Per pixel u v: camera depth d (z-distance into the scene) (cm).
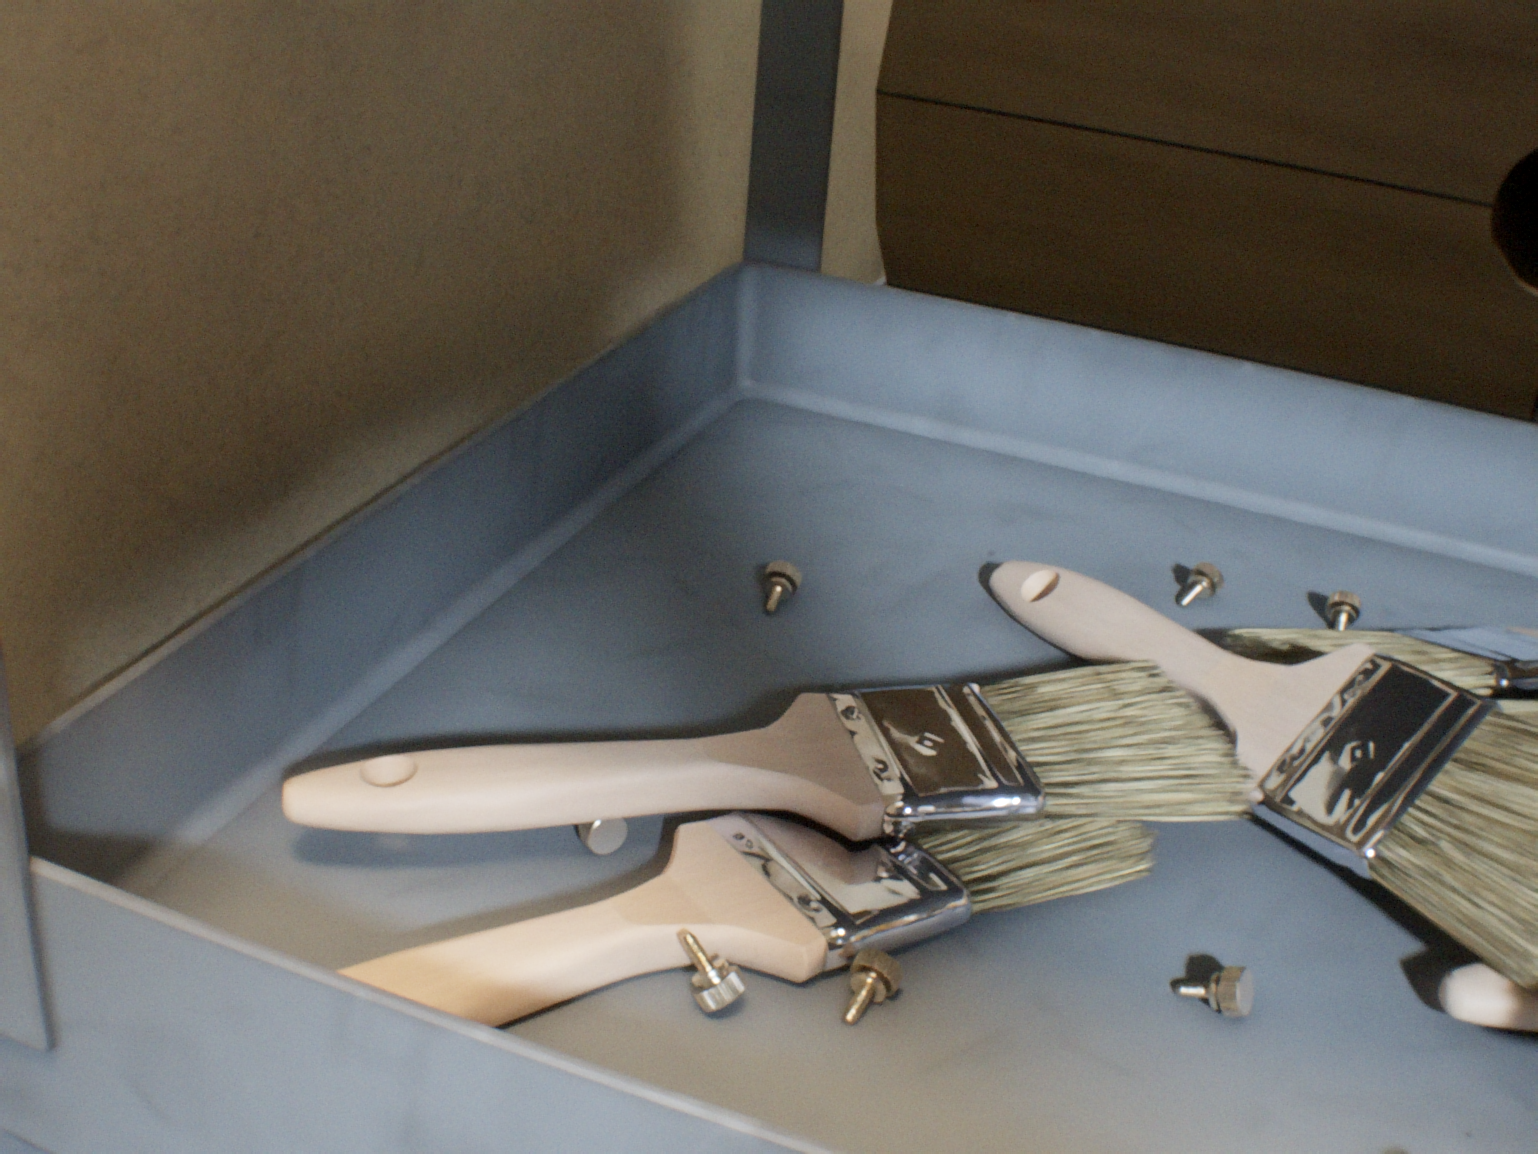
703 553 66.2
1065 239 82.1
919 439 76.7
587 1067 34.5
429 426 69.8
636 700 57.1
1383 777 50.0
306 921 46.4
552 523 66.2
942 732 51.7
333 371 62.8
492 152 69.3
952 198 83.3
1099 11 77.7
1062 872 48.9
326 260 60.8
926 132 82.6
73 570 52.4
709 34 85.2
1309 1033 45.2
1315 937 48.7
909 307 75.9
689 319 73.6
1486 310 76.2
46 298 48.7
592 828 49.3
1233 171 78.2
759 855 48.1
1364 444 70.9
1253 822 53.5
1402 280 77.1
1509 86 72.5
